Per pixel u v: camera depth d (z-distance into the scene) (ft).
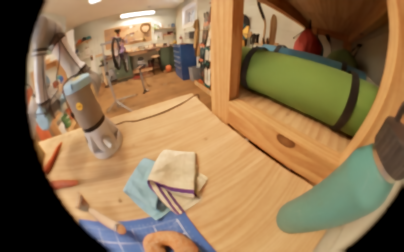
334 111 0.510
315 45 1.621
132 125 0.937
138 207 0.288
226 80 0.973
